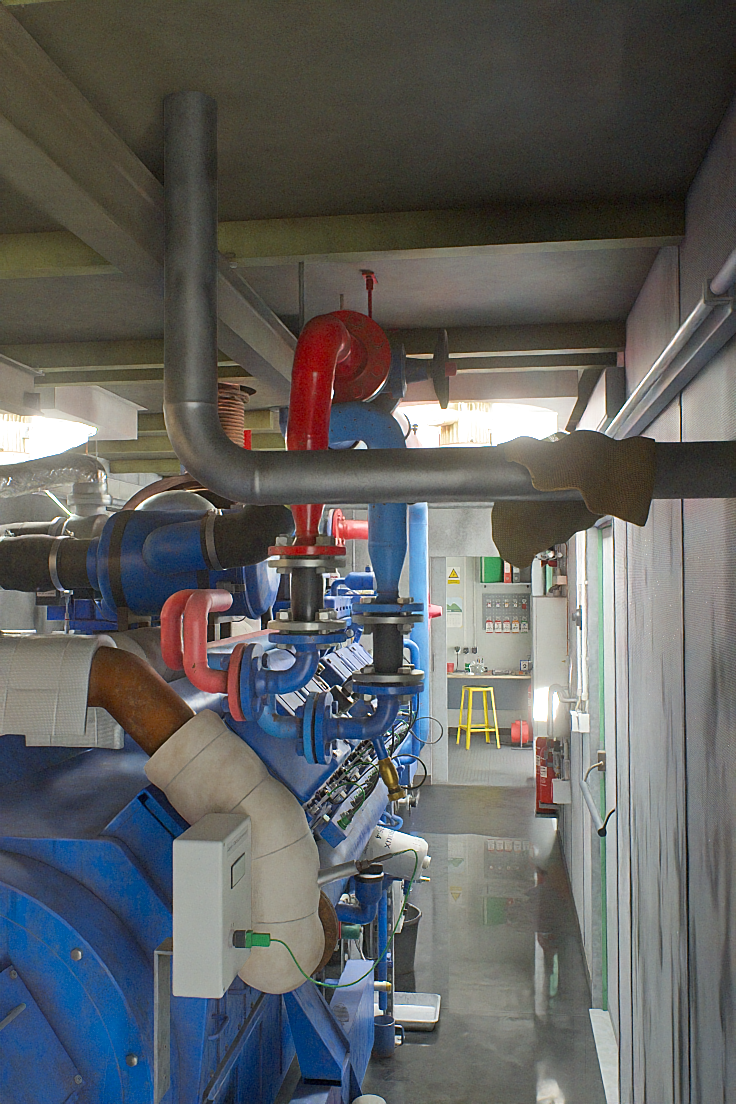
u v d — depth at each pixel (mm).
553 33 1361
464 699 11333
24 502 5192
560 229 1976
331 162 1782
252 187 1895
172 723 1765
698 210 1818
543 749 6569
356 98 1544
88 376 3380
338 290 2581
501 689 11276
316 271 2419
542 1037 3914
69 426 3976
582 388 3948
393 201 1969
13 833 2015
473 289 2577
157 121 1619
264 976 1706
